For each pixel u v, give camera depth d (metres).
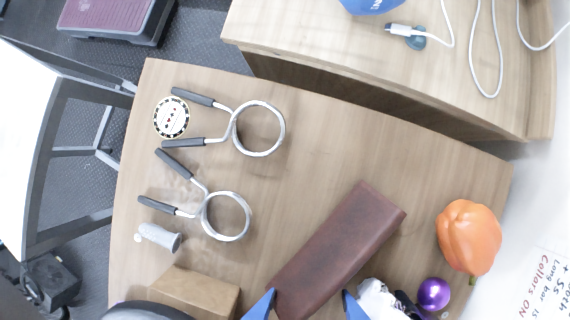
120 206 0.308
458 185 0.273
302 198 0.289
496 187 0.269
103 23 0.968
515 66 0.236
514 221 0.280
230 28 0.262
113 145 1.210
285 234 0.293
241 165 0.292
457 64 0.245
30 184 0.343
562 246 0.177
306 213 0.290
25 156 0.330
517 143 0.305
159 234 0.284
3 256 1.386
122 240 0.311
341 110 0.279
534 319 0.178
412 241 0.283
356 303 0.227
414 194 0.279
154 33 1.050
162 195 0.302
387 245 0.285
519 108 0.240
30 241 0.377
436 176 0.275
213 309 0.242
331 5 0.252
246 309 0.304
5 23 1.247
